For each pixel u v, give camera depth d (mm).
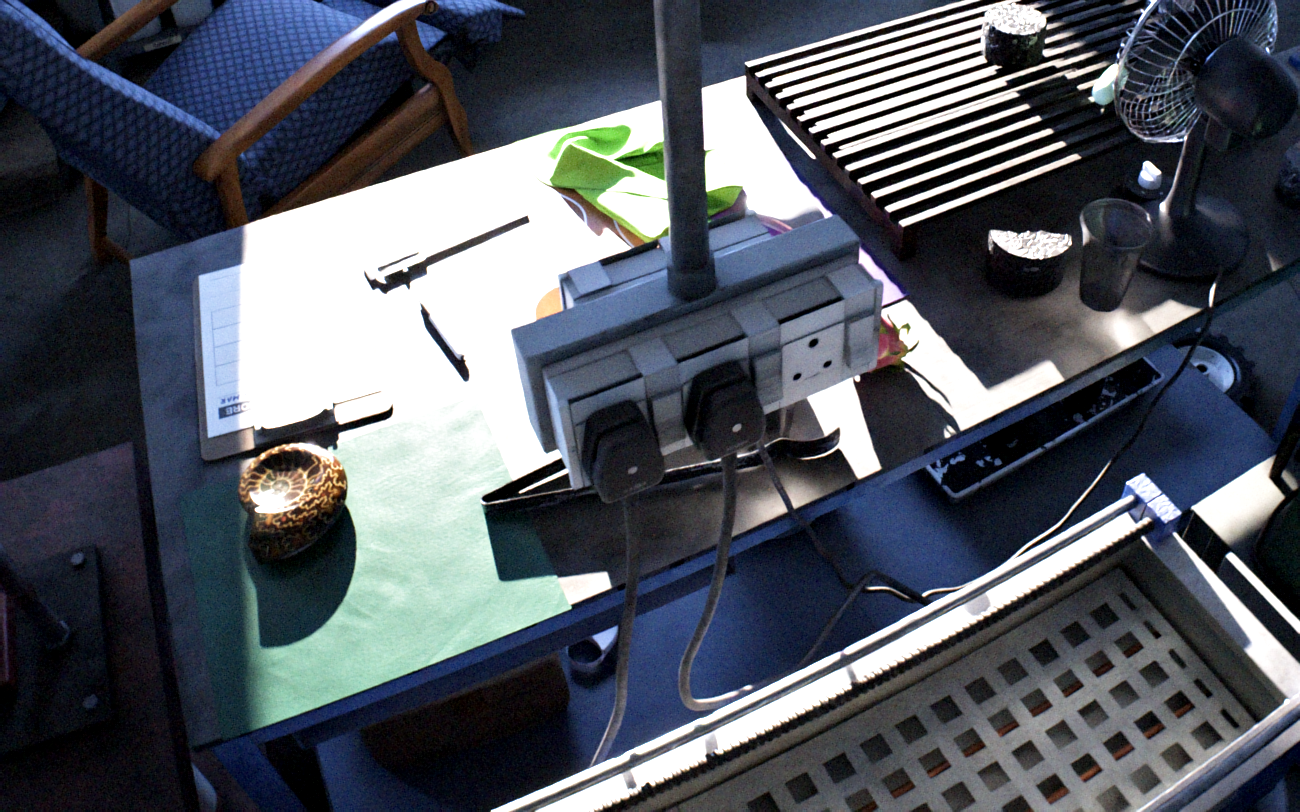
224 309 1369
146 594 1215
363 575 1065
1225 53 1295
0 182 2725
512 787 1422
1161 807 830
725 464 782
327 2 2888
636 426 709
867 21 3549
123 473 1362
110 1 3199
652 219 1505
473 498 1149
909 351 1317
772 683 1032
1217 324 2447
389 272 1428
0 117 2946
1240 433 1929
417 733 1386
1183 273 1412
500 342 1339
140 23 2494
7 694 1064
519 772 1441
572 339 743
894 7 3623
